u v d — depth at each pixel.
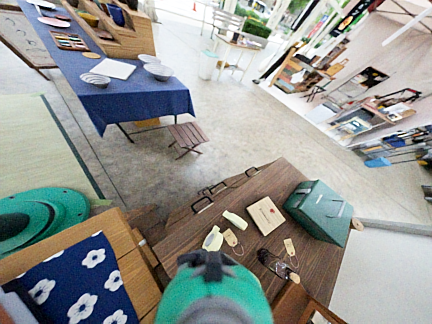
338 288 0.381
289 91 3.145
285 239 0.342
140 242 0.635
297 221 0.378
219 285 0.088
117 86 0.635
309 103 3.345
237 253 0.291
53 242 0.256
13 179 0.786
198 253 0.163
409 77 2.941
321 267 0.327
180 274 0.110
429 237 0.371
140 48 0.794
